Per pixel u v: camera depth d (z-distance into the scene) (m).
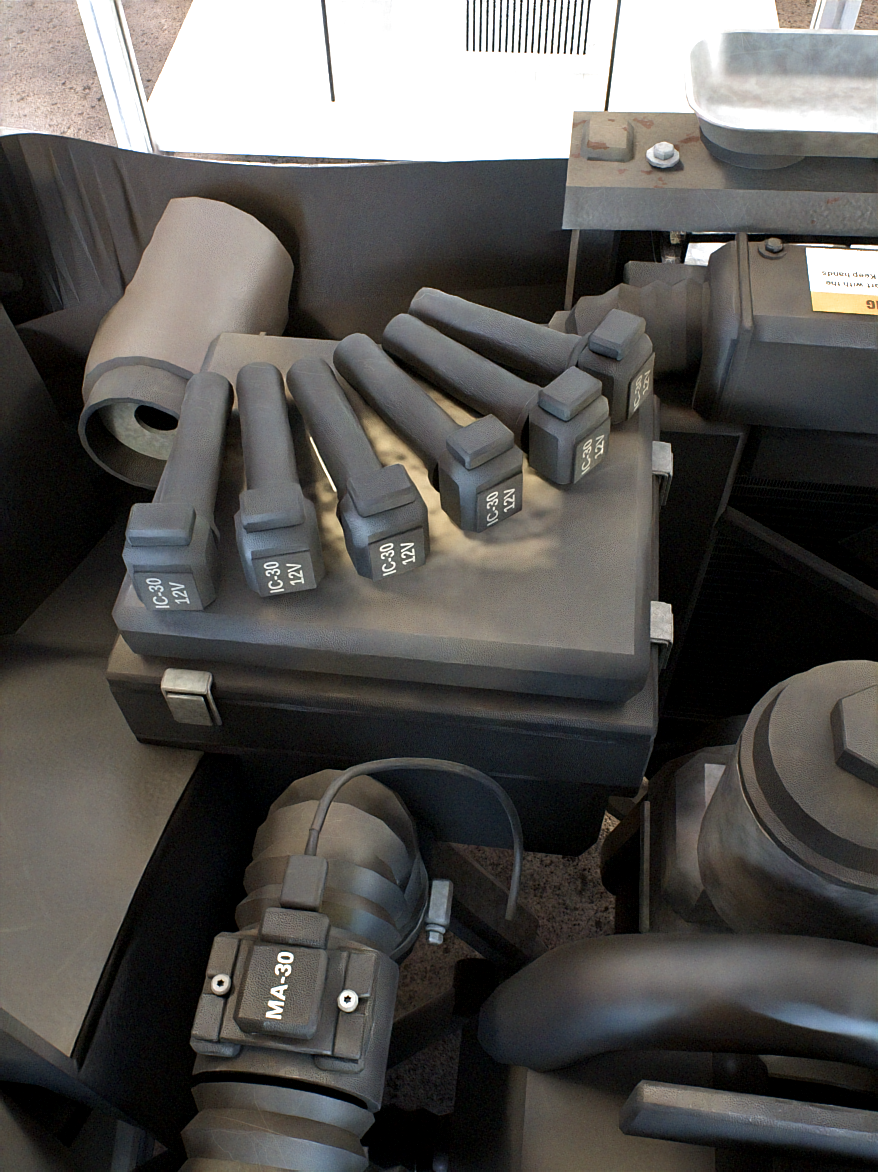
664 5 1.790
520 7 1.599
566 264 0.727
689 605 0.732
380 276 0.718
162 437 0.651
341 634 0.446
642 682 0.448
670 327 0.566
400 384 0.492
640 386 0.495
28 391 0.627
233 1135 0.351
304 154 1.574
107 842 0.463
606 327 0.480
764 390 0.560
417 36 1.650
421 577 0.459
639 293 0.578
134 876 0.448
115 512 0.754
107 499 0.761
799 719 0.403
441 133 1.584
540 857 1.172
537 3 1.593
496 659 0.441
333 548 0.470
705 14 1.769
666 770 0.636
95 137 2.011
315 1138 0.353
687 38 1.726
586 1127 0.439
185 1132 0.367
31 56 2.186
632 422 0.511
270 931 0.368
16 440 0.632
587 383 0.459
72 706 0.555
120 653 0.480
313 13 1.798
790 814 0.394
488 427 0.445
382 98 1.642
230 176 0.703
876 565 0.713
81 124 2.037
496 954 0.865
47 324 0.623
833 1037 0.370
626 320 0.482
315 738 0.497
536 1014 0.423
